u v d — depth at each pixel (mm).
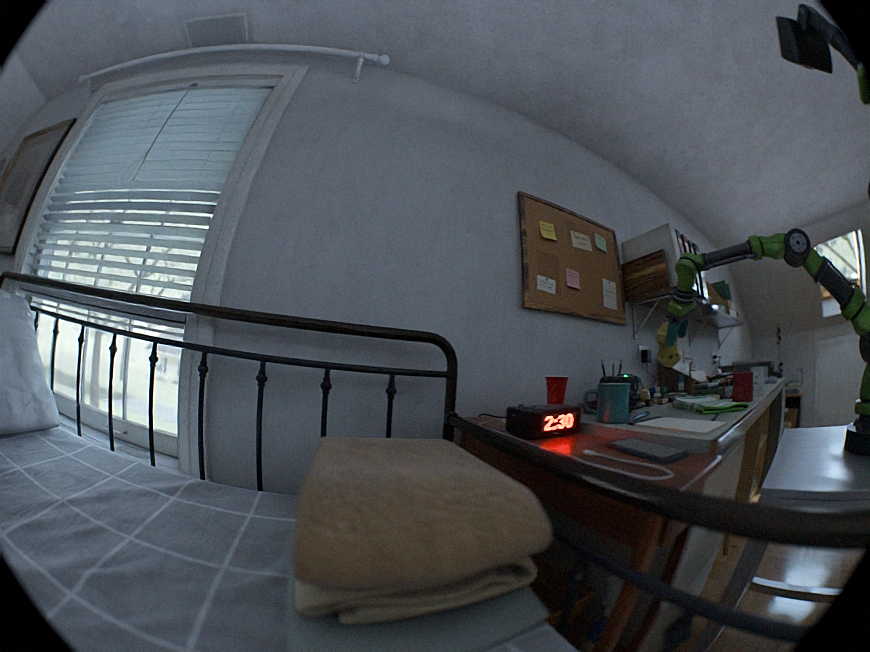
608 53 714
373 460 383
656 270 987
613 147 1252
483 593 203
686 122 890
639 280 1075
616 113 1017
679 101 793
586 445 445
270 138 744
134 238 565
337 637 142
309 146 798
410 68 961
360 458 384
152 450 454
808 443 211
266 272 699
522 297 944
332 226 782
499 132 1085
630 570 177
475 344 861
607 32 619
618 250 1207
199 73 669
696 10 327
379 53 877
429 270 855
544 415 522
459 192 946
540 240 1010
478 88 1052
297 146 785
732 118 705
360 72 922
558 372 949
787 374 1612
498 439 477
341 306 753
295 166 772
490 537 209
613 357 1064
